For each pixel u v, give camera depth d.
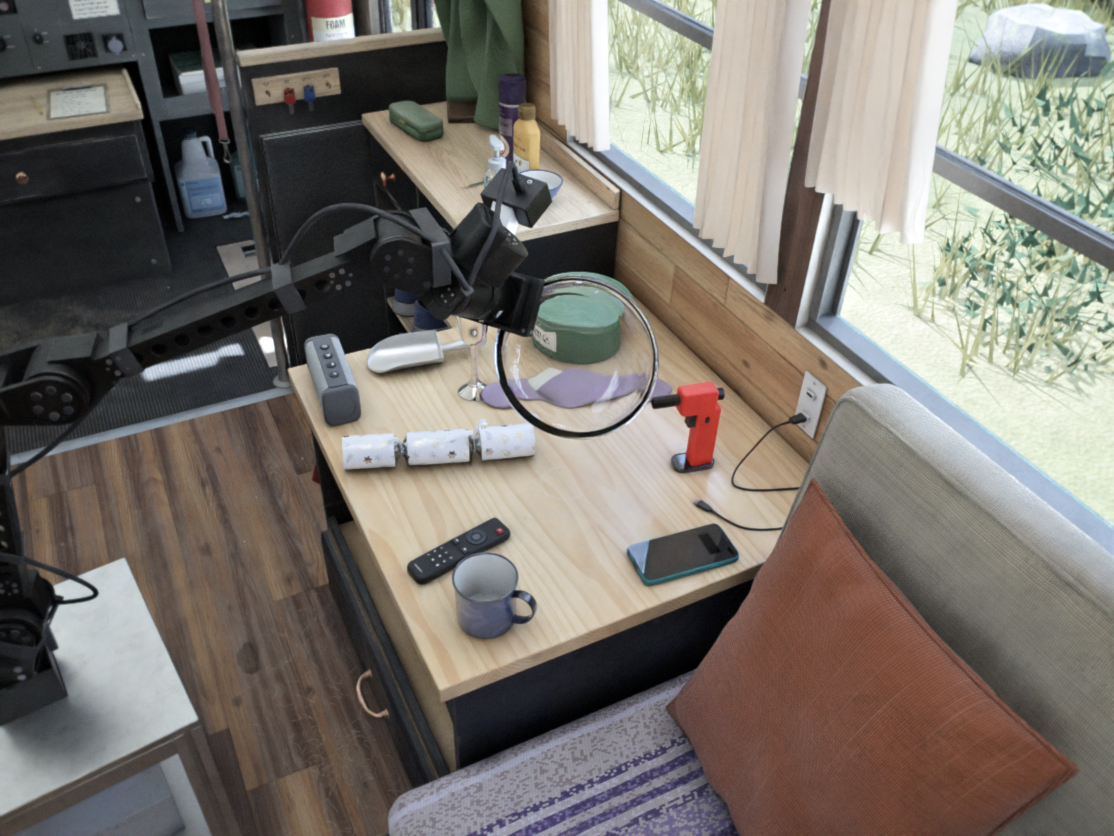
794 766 1.059
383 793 1.705
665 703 1.344
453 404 1.629
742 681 1.141
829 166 1.277
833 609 1.058
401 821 1.208
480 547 1.352
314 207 2.345
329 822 1.658
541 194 1.065
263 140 2.193
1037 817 0.953
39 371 0.980
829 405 1.456
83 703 1.295
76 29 2.799
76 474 2.329
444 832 1.189
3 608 1.187
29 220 2.815
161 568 2.102
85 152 2.729
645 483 1.488
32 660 1.221
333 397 1.536
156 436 2.450
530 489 1.470
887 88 1.119
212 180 3.322
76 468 2.346
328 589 2.071
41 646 1.276
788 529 1.150
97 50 2.857
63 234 2.879
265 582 2.081
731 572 1.349
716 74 1.420
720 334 1.679
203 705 1.834
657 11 1.671
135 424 2.484
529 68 2.088
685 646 1.410
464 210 1.858
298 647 1.948
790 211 1.415
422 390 1.657
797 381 1.513
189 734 1.299
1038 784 0.866
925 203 1.162
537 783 1.243
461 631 1.253
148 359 1.014
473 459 1.520
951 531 1.015
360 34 3.167
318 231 2.387
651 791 1.234
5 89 2.816
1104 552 0.950
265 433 2.473
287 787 1.707
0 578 1.157
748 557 1.372
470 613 1.214
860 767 0.975
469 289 1.015
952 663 0.961
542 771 1.256
